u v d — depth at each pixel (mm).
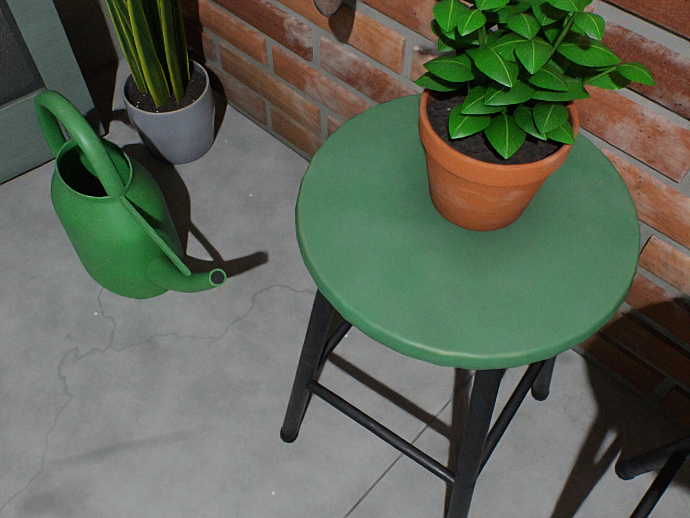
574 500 874
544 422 935
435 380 971
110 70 1358
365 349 999
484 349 487
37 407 947
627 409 946
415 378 973
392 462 906
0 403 951
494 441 739
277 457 907
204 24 1177
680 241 735
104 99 1309
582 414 941
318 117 1112
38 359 990
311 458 906
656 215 736
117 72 1354
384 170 586
